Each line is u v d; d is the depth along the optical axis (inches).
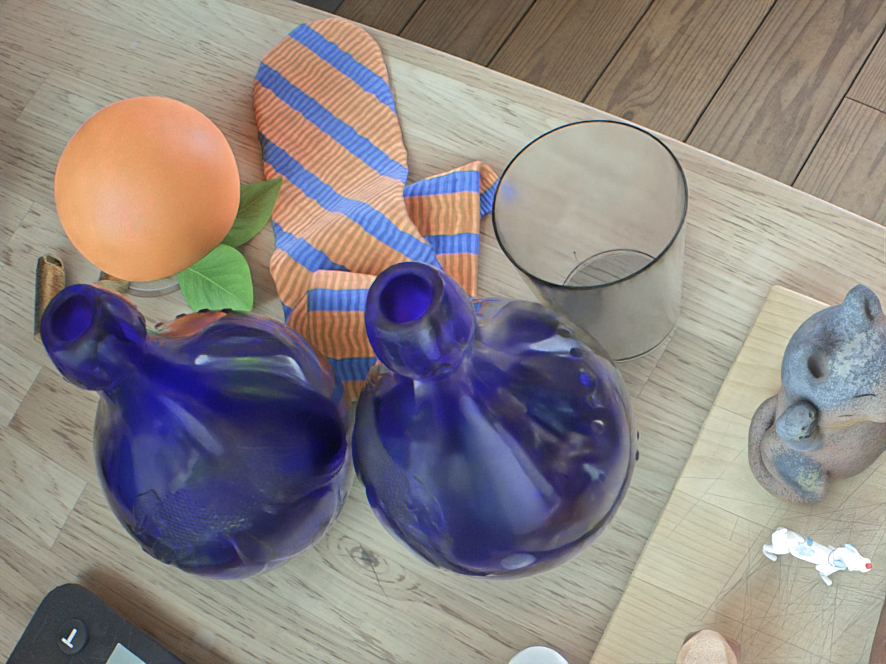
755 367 23.03
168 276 22.93
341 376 23.21
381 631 22.76
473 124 25.32
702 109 65.90
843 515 22.34
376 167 24.90
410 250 23.77
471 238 24.23
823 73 66.36
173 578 23.06
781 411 20.73
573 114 25.32
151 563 23.14
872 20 67.23
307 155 25.03
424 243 23.79
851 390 18.89
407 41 25.93
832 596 22.00
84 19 26.53
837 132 65.41
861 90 66.06
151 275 22.49
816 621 21.89
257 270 24.61
